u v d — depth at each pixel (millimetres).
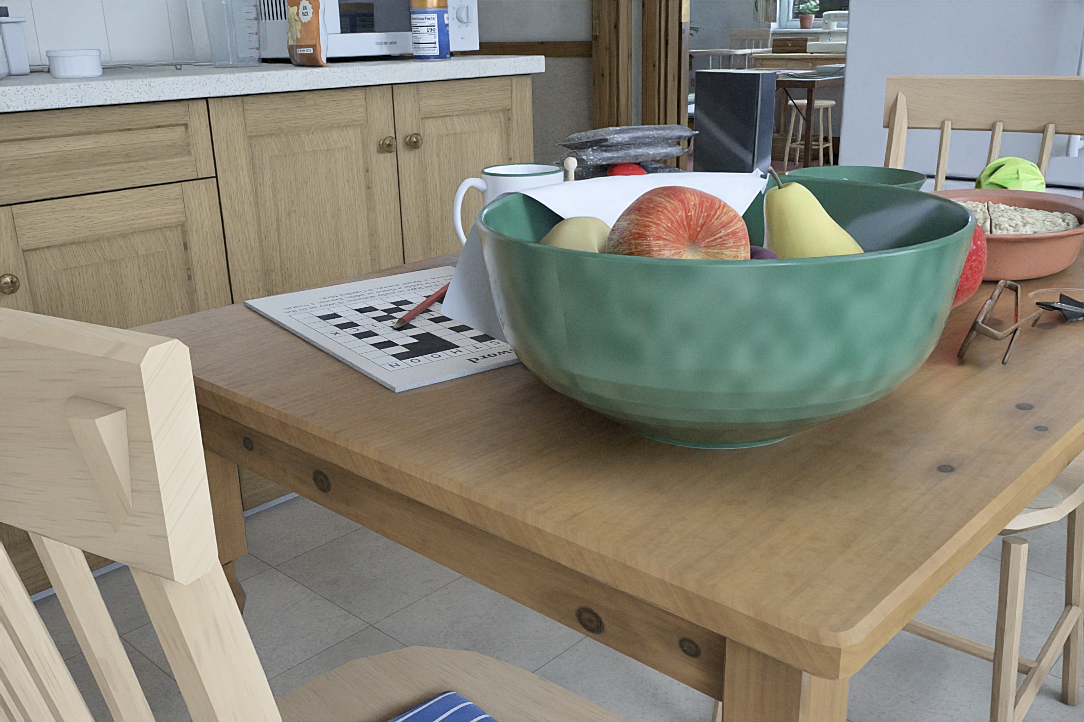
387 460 575
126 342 287
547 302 511
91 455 294
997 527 505
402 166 2204
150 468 291
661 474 542
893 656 1634
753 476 537
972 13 2205
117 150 1745
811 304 467
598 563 474
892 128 1471
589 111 3826
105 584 1910
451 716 804
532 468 554
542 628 1735
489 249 548
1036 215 978
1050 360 703
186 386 294
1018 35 2154
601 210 672
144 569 307
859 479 530
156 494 293
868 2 2354
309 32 2029
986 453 558
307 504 2211
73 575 367
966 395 643
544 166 1033
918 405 629
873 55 2377
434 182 2285
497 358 725
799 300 465
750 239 714
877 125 2412
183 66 2294
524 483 536
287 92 1963
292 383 697
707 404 497
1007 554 1130
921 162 2362
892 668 1604
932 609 1760
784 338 474
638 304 478
